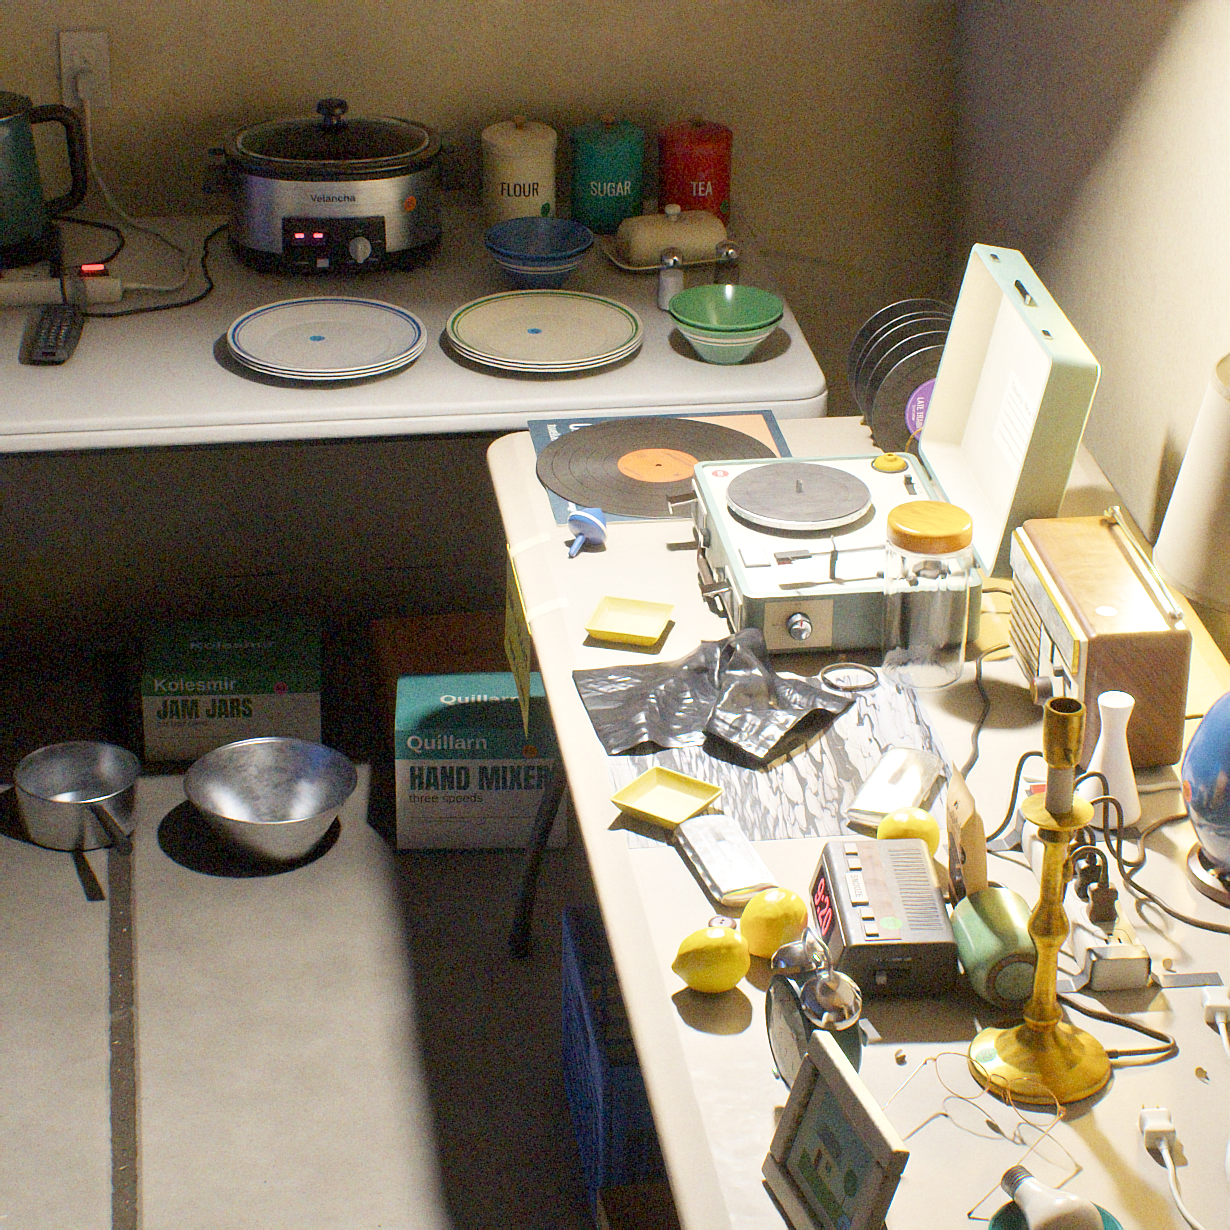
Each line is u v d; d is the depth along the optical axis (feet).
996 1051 9.771
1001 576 12.111
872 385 13.539
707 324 14.440
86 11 15.975
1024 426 12.470
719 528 12.503
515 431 14.363
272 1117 13.686
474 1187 13.281
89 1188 13.229
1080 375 11.817
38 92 16.103
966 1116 9.581
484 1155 13.476
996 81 15.941
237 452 17.029
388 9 16.192
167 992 14.509
